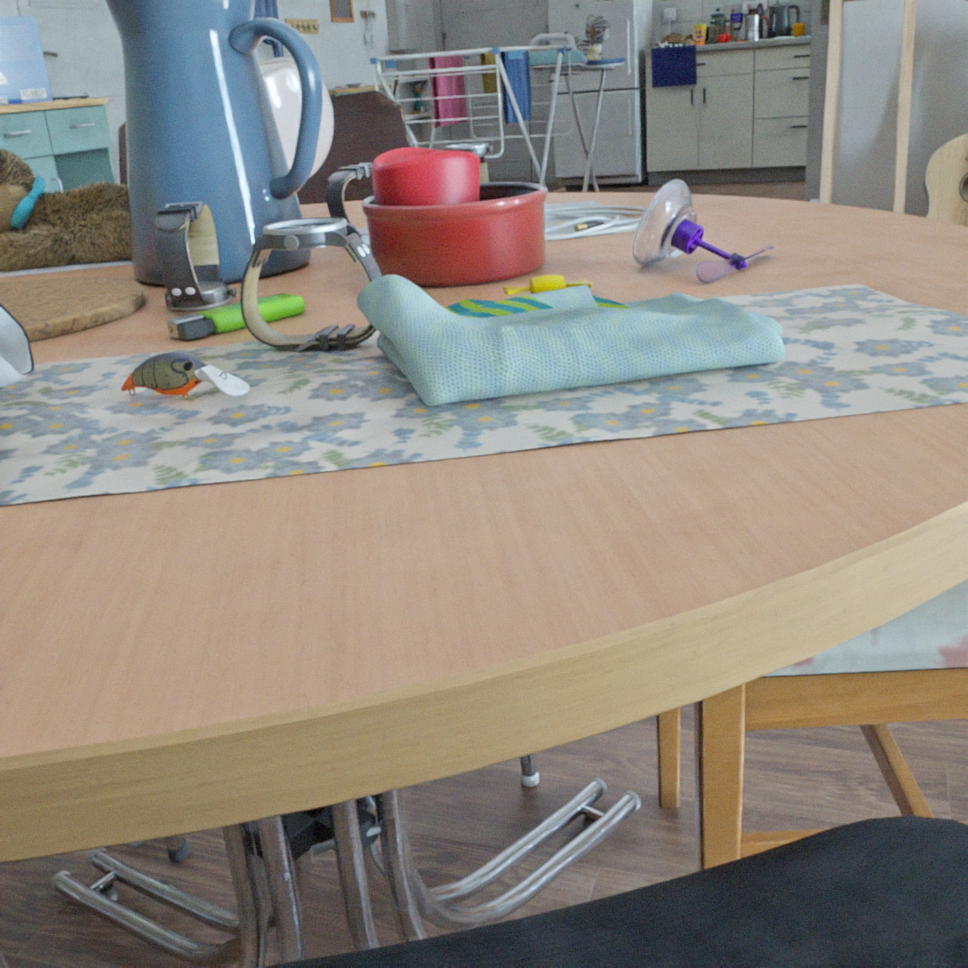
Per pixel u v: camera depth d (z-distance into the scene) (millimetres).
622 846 1250
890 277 626
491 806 1334
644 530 318
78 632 283
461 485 363
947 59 3129
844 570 291
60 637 281
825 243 746
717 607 273
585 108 7296
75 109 4027
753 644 282
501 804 1336
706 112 7139
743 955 504
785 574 285
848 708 811
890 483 338
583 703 263
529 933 541
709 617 271
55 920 1202
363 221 1037
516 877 1214
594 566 298
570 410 425
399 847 858
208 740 236
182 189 740
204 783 240
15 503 377
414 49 8040
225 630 278
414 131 8127
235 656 265
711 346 453
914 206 3304
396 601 286
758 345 457
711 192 6902
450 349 438
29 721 244
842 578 292
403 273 697
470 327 457
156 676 259
